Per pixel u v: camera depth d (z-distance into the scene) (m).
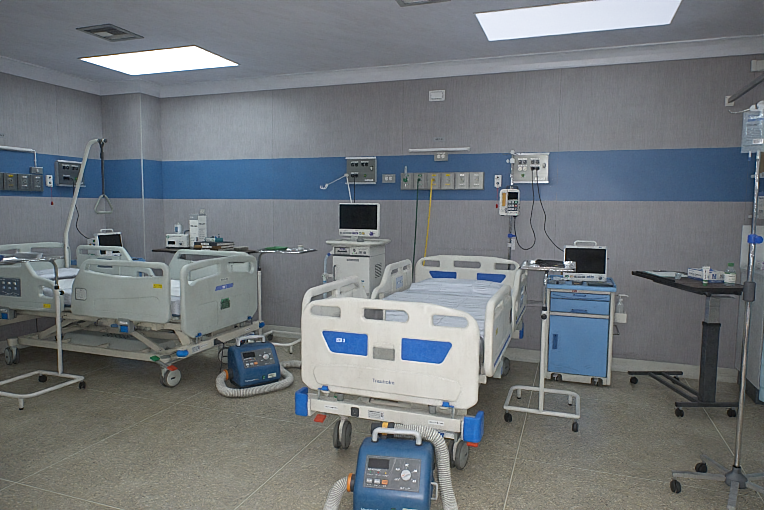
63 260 5.116
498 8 3.423
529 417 3.446
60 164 5.256
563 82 4.451
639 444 3.066
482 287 4.061
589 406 3.647
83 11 3.544
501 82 4.617
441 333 2.495
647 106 4.257
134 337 4.430
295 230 5.405
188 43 4.225
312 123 5.247
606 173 4.397
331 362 2.700
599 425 3.329
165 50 4.396
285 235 5.448
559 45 4.189
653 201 4.297
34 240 5.096
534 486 2.593
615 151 4.361
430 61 4.683
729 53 4.034
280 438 3.101
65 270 4.754
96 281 3.846
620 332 4.458
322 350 2.712
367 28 3.830
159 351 4.007
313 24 3.756
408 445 2.347
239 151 5.550
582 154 4.446
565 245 4.286
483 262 4.486
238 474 2.682
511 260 4.710
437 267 4.627
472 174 4.729
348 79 5.066
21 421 3.310
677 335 4.317
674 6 3.342
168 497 2.466
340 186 5.201
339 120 5.149
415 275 4.700
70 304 4.058
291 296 5.481
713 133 4.121
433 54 4.468
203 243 5.301
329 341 2.699
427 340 2.524
